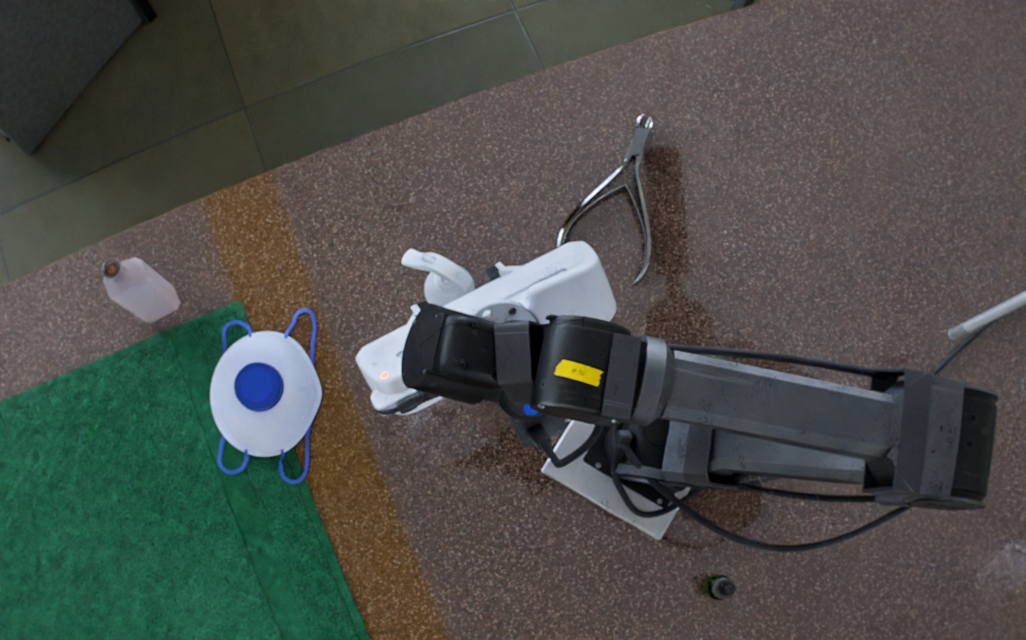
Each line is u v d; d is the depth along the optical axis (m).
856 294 1.055
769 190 1.076
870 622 0.987
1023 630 0.983
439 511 1.008
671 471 0.841
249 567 0.990
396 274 1.054
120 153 2.031
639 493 0.993
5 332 1.039
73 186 2.016
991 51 1.117
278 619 0.981
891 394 0.648
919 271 1.060
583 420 0.650
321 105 2.051
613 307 0.781
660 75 1.101
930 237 1.068
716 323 1.047
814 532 1.005
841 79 1.104
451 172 1.076
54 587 0.982
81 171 2.023
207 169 2.023
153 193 2.013
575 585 0.995
